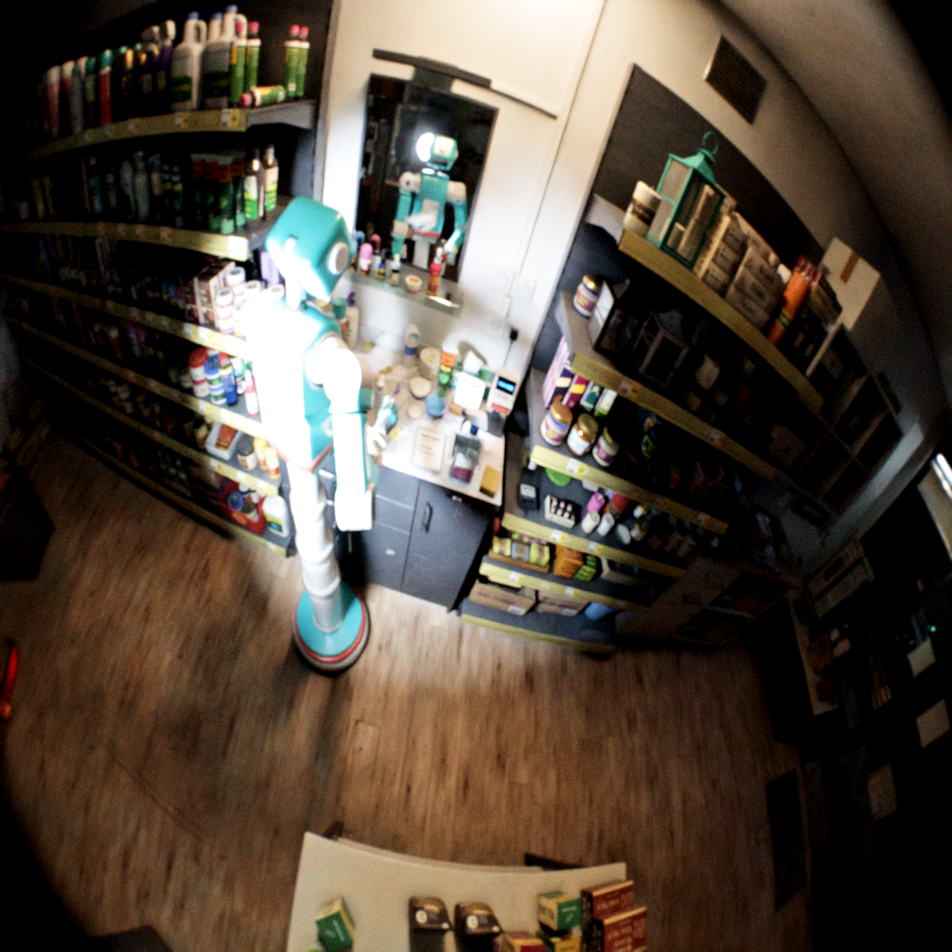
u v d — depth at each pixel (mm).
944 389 913
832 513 1361
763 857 1267
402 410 1315
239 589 1525
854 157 589
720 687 2035
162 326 928
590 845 1310
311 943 446
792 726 1673
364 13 728
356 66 840
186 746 1012
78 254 745
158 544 1433
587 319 1079
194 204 731
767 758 1738
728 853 1303
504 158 1021
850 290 775
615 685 1879
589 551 1386
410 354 1424
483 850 1219
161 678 1108
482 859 1193
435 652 1721
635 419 1431
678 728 1790
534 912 634
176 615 1300
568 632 1863
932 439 1102
